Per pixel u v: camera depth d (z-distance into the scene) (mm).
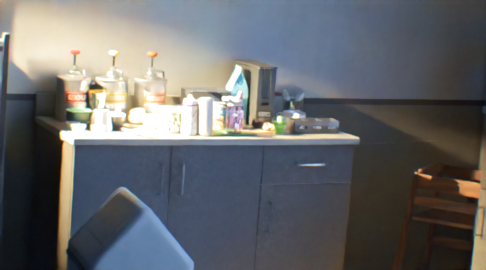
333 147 5677
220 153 5453
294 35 6148
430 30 6463
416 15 6417
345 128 6331
